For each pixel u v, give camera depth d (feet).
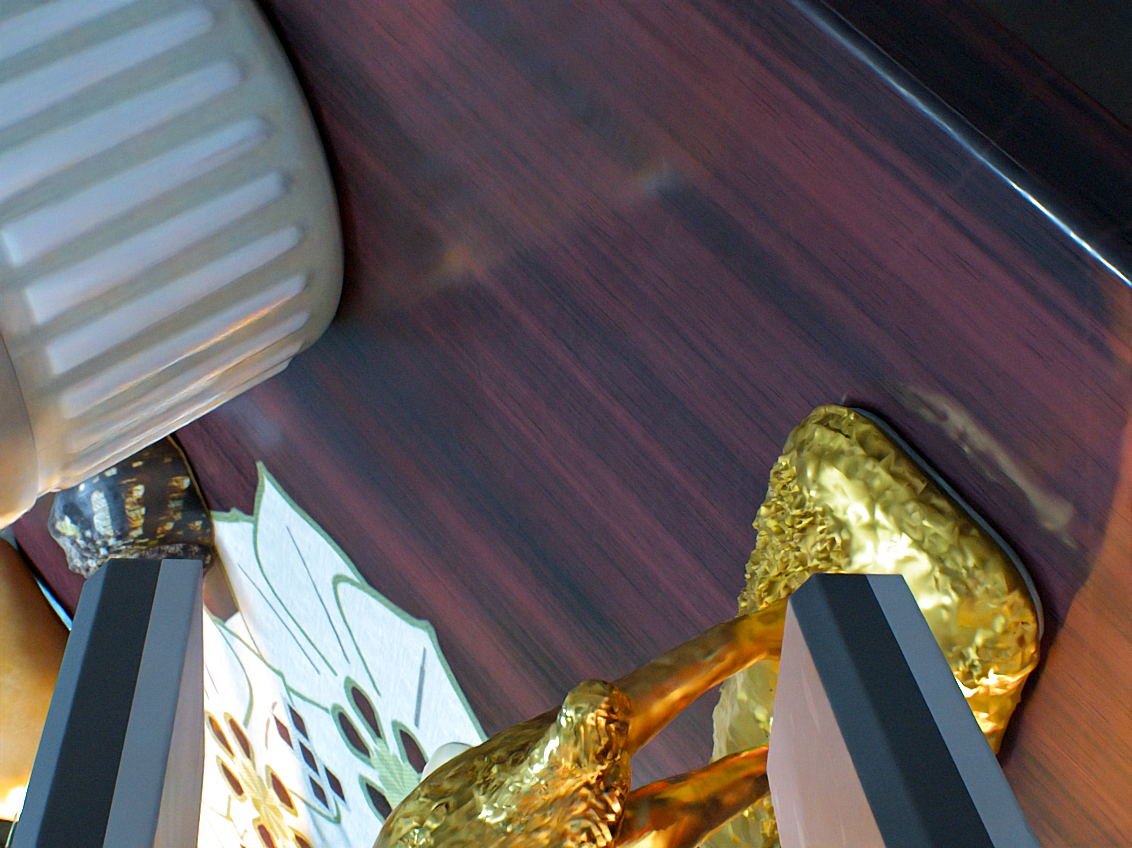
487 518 1.558
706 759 1.444
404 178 1.415
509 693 1.678
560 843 1.003
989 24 0.985
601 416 1.342
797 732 0.585
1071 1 1.027
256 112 1.444
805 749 0.574
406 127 1.379
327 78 1.441
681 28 1.081
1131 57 1.005
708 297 1.177
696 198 1.142
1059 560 1.026
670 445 1.287
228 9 1.444
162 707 0.513
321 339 1.661
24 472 1.445
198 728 0.591
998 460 1.030
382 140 1.416
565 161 1.236
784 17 1.009
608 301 1.269
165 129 1.416
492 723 1.738
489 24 1.234
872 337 1.069
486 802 1.005
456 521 1.607
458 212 1.374
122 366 1.445
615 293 1.258
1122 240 0.906
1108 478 0.969
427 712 1.844
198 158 1.422
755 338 1.157
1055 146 0.939
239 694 2.305
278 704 2.201
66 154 1.383
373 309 1.554
